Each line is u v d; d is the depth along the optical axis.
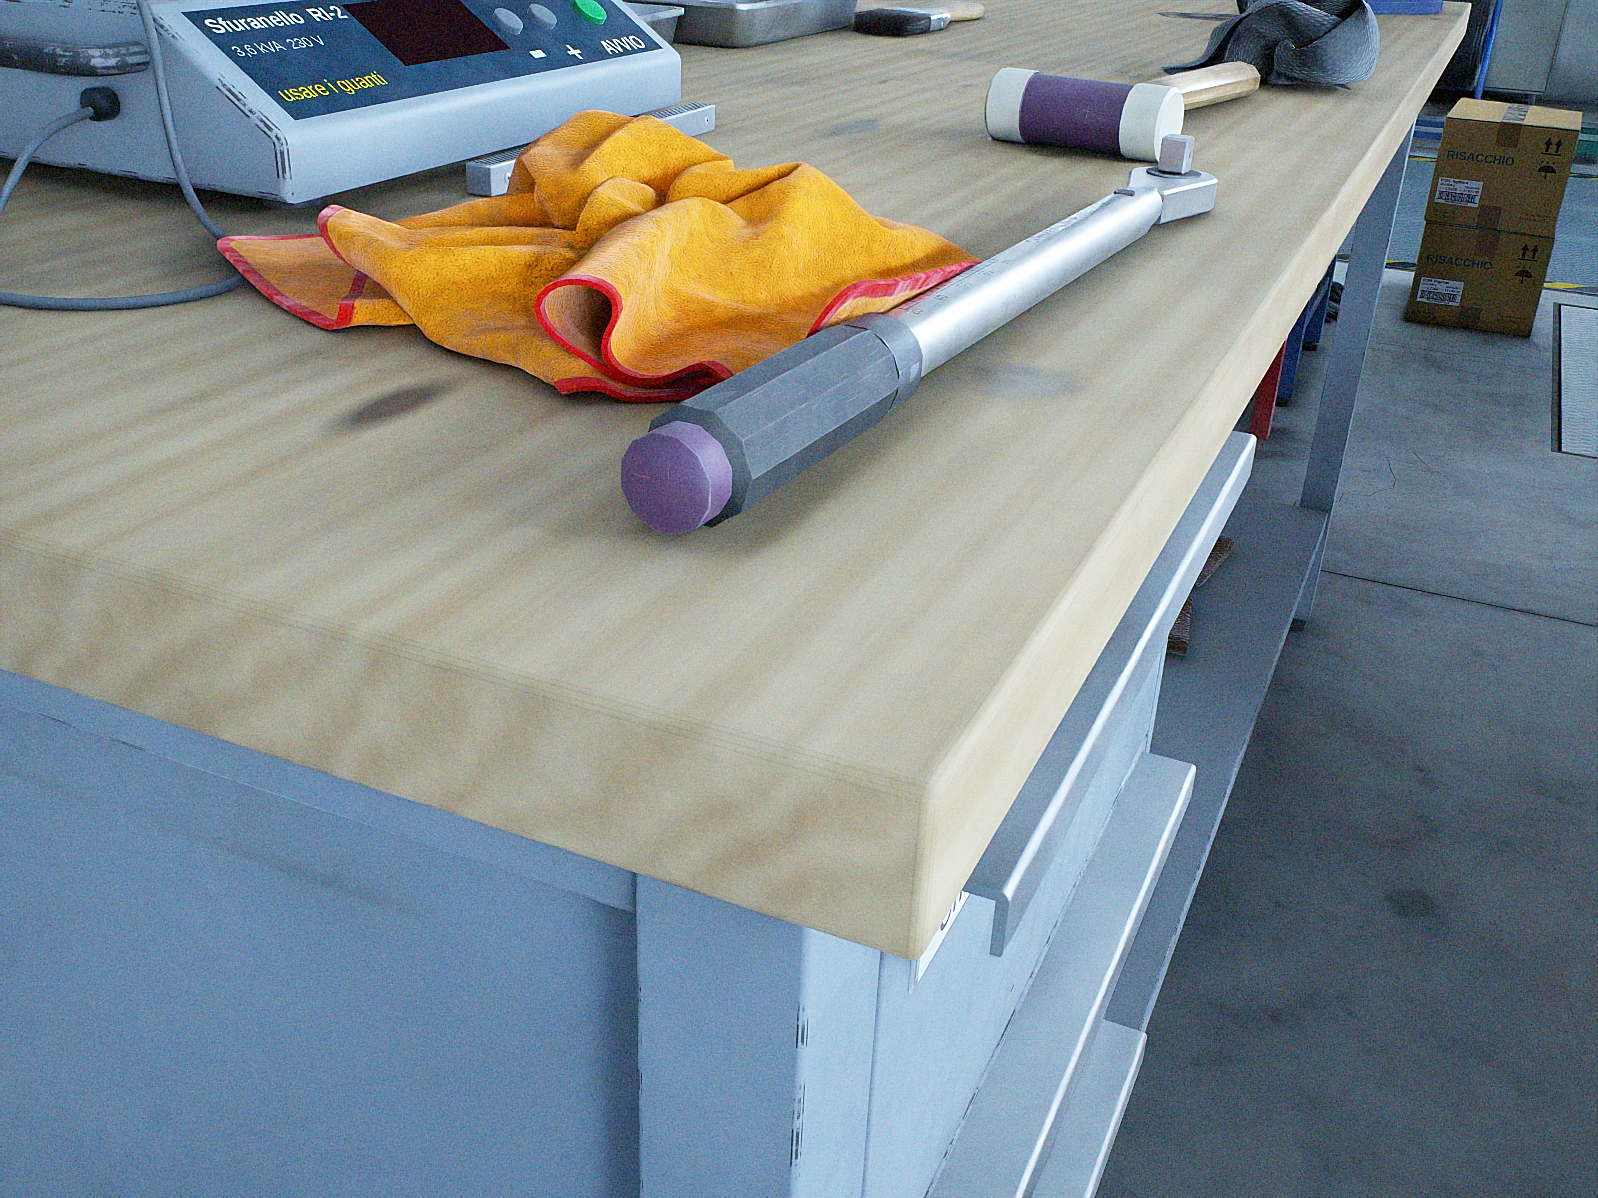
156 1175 0.591
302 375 0.457
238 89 0.613
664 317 0.489
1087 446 0.429
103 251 0.575
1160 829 0.763
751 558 0.354
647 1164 0.390
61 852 0.529
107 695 0.357
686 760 0.290
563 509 0.375
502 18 0.776
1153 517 0.430
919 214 0.690
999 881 0.408
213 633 0.332
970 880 0.408
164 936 0.523
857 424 0.407
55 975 0.563
